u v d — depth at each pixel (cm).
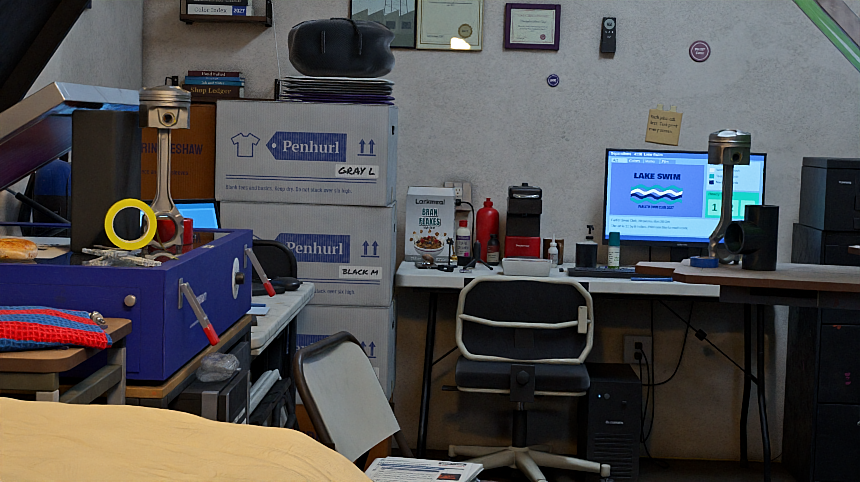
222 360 295.6
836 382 505.8
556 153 550.7
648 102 548.3
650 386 556.3
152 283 232.1
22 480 142.5
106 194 256.9
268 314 378.5
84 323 203.3
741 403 555.8
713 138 324.0
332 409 302.5
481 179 552.2
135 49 539.9
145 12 551.0
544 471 529.9
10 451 152.0
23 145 265.6
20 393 233.0
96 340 200.1
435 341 557.3
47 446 155.5
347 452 298.8
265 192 471.2
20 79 319.2
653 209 533.1
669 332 554.6
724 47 546.0
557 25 545.4
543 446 523.0
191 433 166.3
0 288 232.6
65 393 202.6
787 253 551.1
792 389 538.6
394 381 508.3
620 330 555.0
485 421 559.1
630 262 553.0
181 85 552.7
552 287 473.0
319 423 286.9
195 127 473.7
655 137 549.0
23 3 296.5
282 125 469.4
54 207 339.3
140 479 145.9
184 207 435.8
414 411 559.5
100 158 256.5
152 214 247.6
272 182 470.8
